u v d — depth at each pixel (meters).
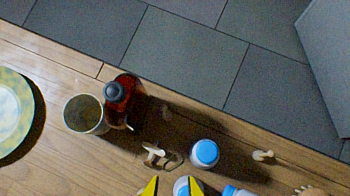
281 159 0.607
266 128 1.520
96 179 0.616
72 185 0.616
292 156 0.607
